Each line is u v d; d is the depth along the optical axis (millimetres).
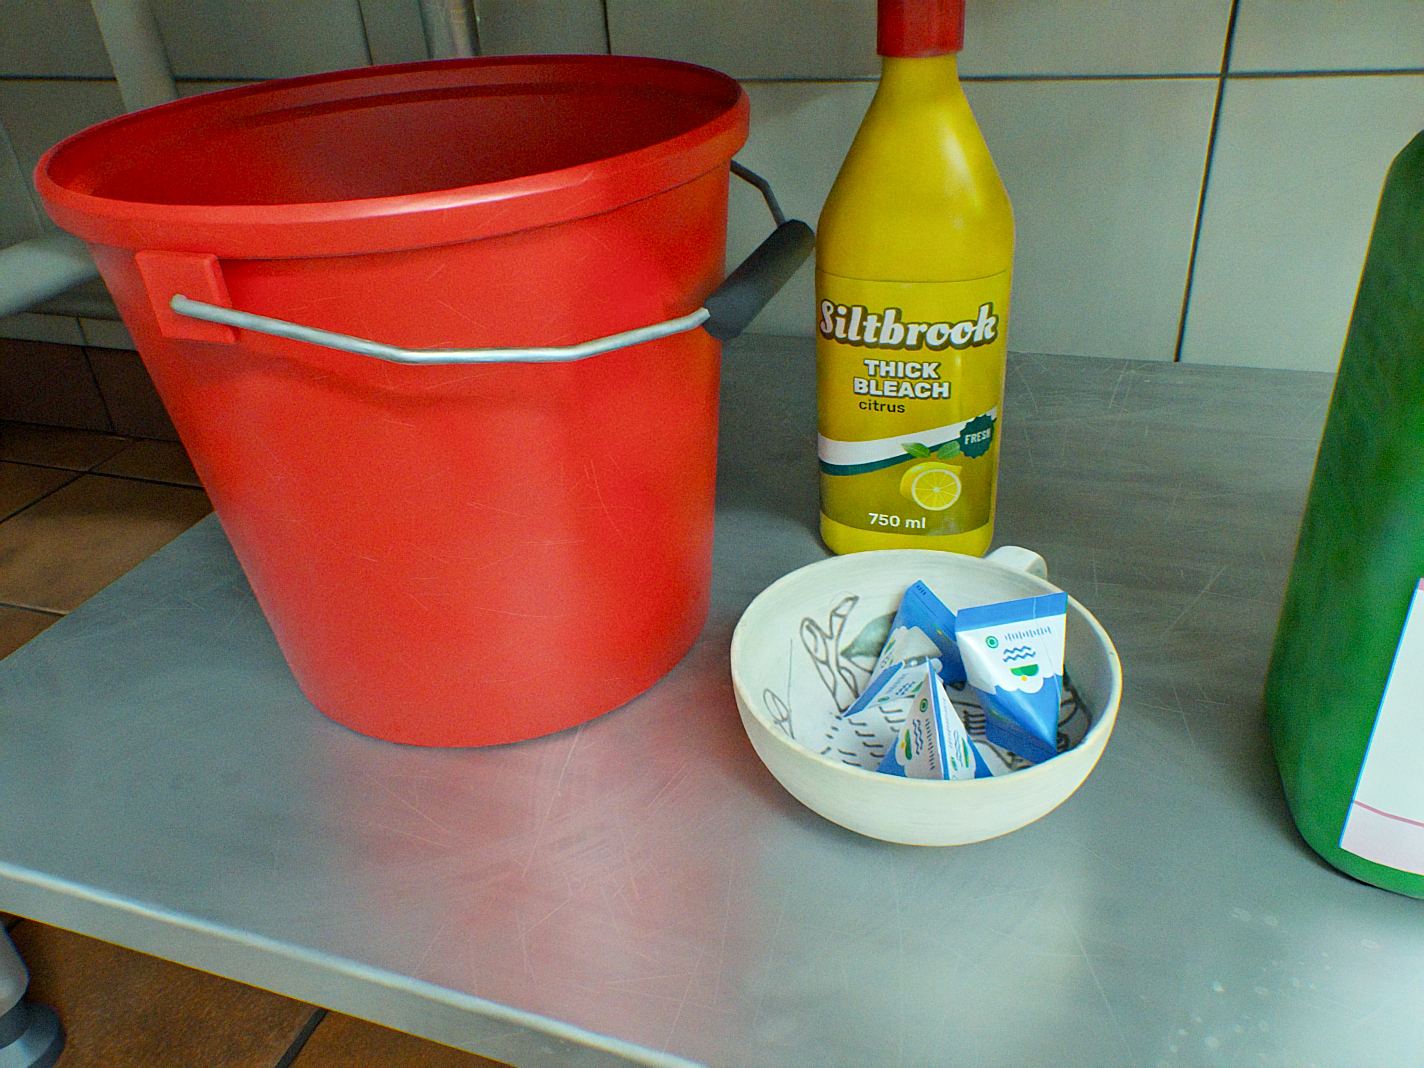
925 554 478
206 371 391
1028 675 416
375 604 437
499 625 445
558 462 413
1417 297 324
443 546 419
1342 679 372
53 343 1184
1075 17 712
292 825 453
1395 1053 343
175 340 390
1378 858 382
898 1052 352
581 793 457
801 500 645
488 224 348
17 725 520
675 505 469
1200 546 579
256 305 364
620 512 442
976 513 556
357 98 555
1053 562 575
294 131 539
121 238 359
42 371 1208
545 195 351
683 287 420
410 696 466
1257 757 450
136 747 501
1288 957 373
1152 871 405
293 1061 570
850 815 383
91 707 527
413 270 356
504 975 386
